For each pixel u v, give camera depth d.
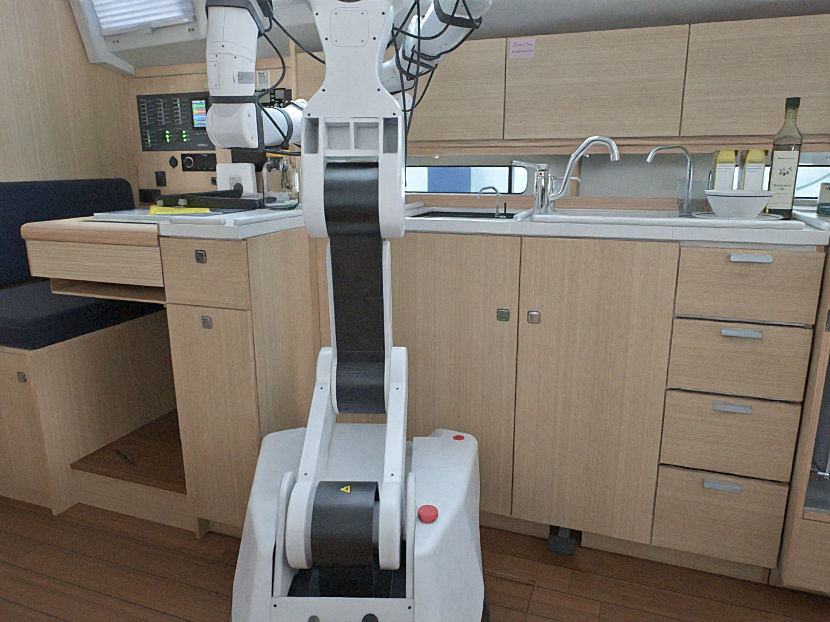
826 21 1.588
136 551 1.679
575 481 1.592
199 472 1.650
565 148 1.890
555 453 1.594
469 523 1.266
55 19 2.242
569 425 1.563
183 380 1.594
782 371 1.358
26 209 2.113
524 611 1.449
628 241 1.411
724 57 1.685
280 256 1.586
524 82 1.885
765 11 1.682
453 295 1.594
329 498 1.089
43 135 2.233
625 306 1.446
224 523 1.660
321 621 1.068
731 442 1.431
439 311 1.619
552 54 1.839
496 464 1.662
